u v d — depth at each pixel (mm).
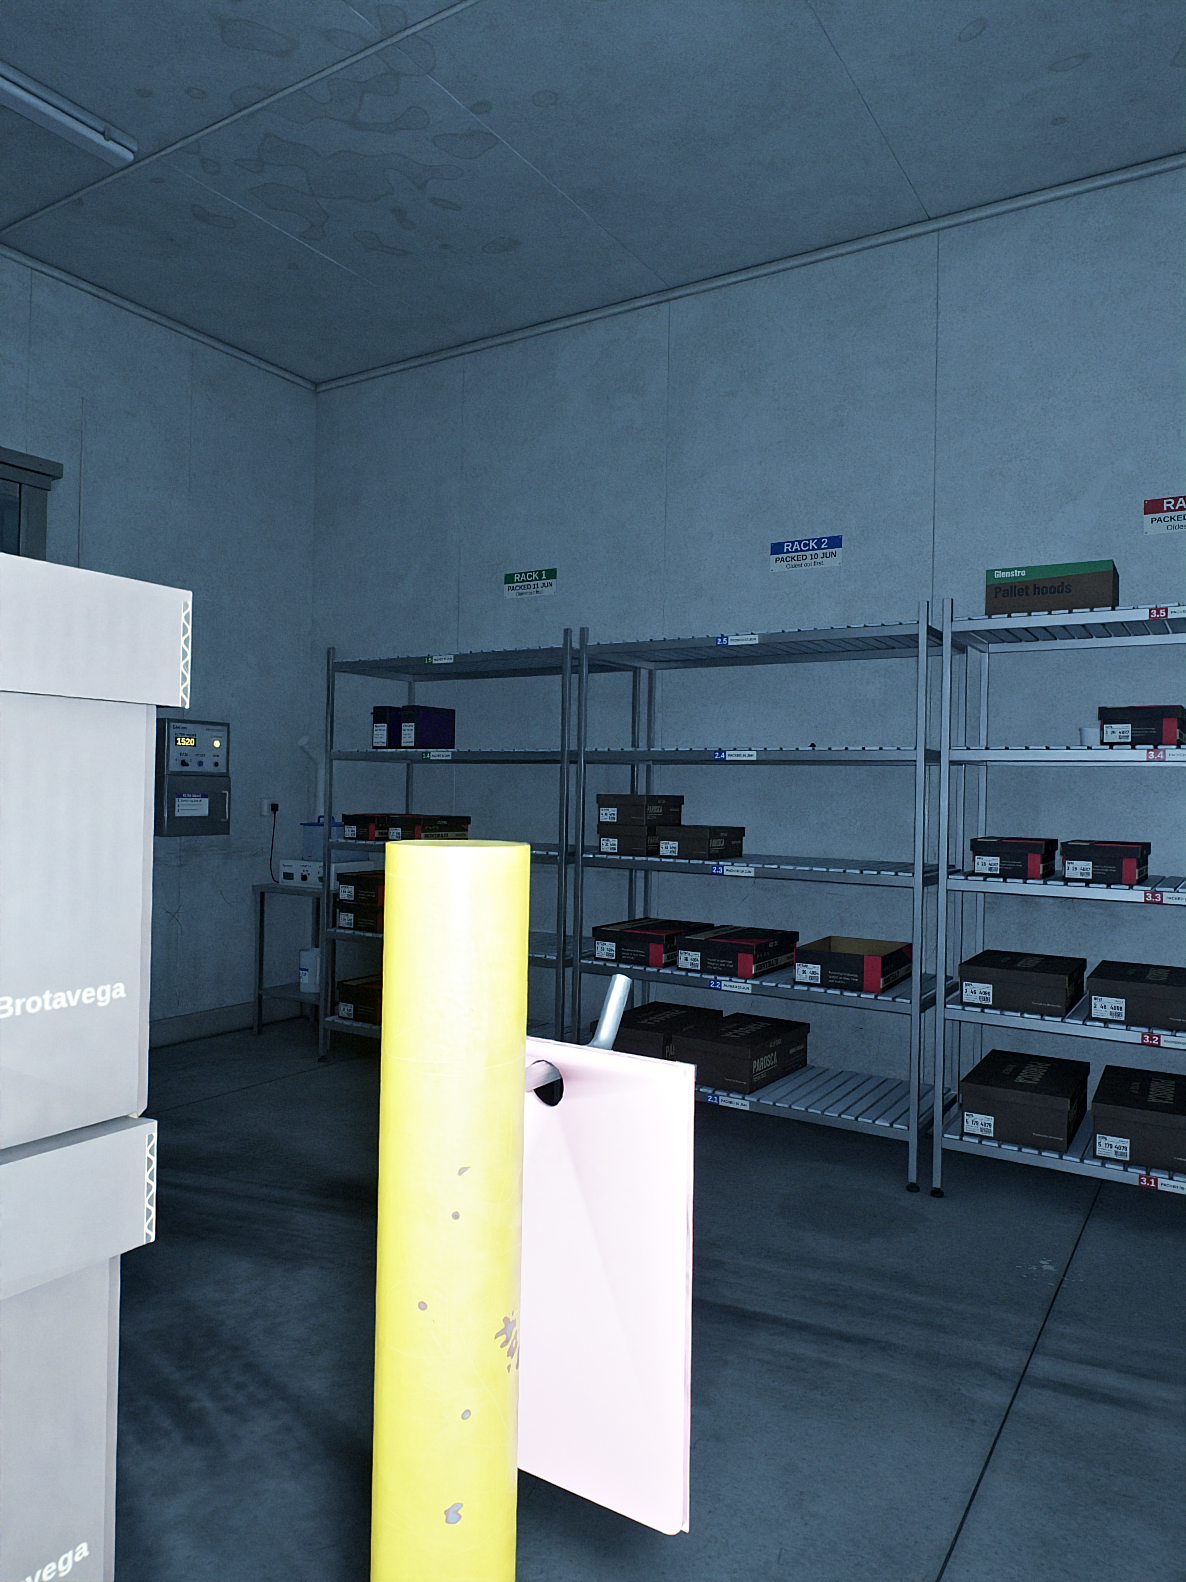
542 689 4873
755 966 3641
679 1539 1736
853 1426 2059
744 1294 2597
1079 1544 1741
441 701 5198
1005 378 3802
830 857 4122
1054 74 3123
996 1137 3193
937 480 3926
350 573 5548
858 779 4067
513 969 308
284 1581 1625
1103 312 3632
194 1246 2801
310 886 5086
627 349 4659
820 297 4183
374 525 5461
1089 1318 2508
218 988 5216
